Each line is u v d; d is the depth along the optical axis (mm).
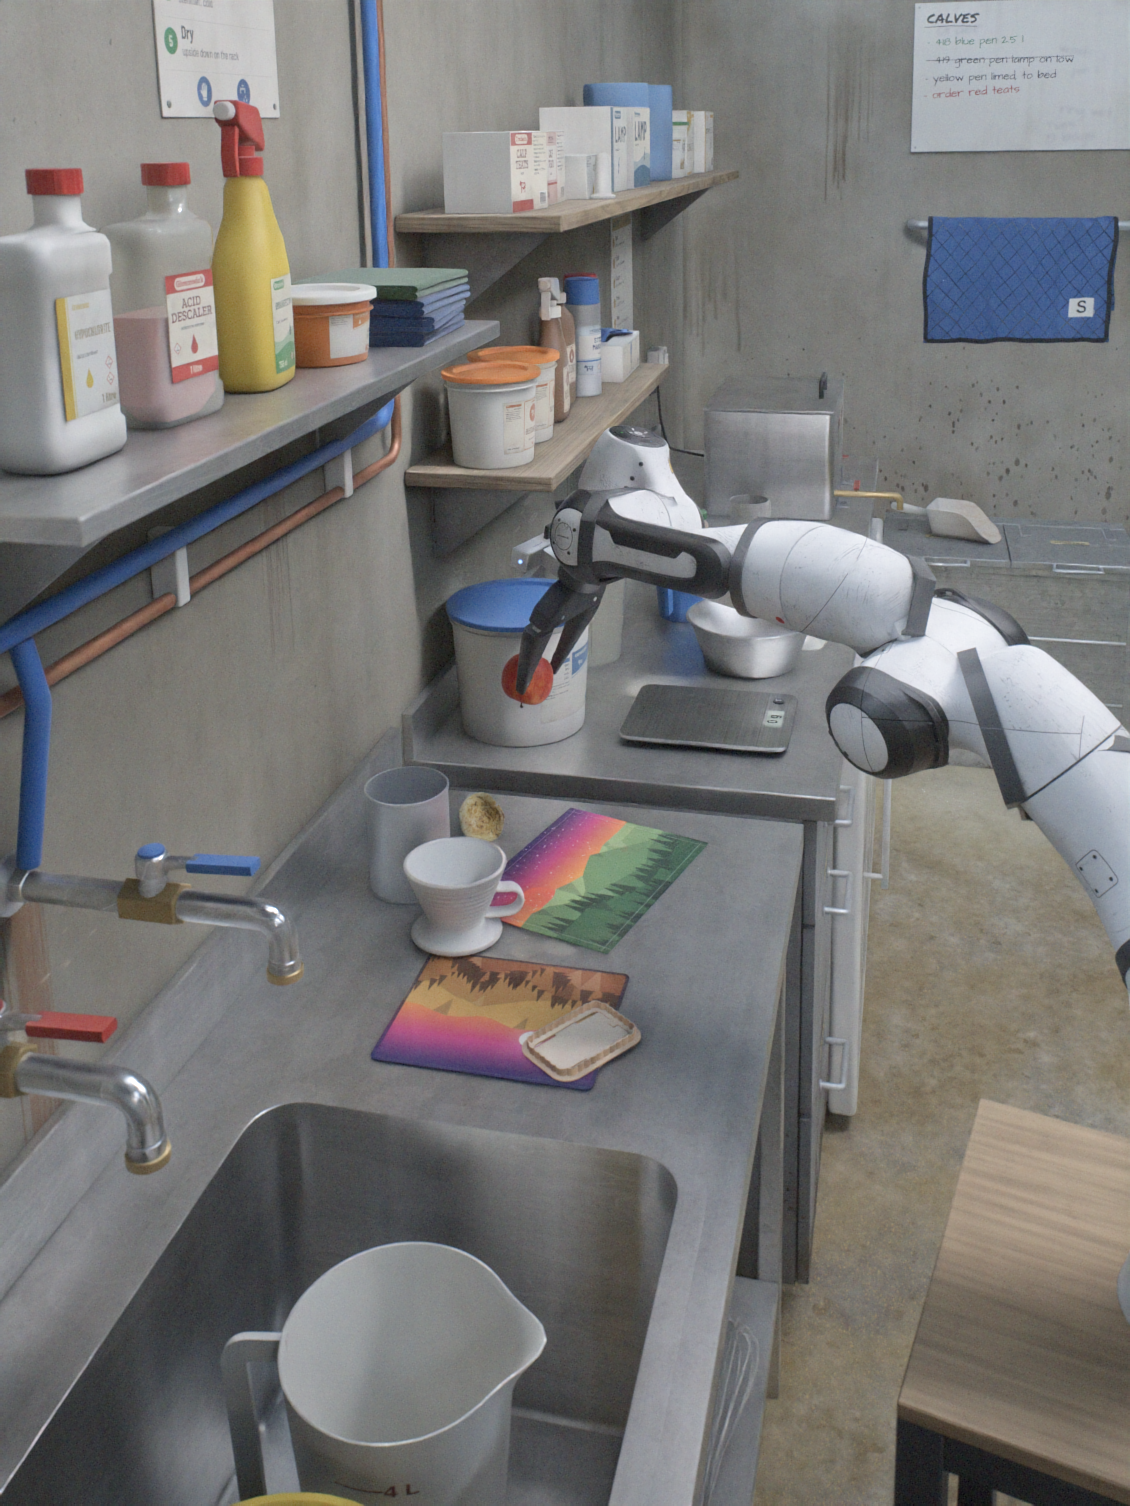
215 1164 1242
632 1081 1343
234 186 1244
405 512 1973
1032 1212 1290
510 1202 1288
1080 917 3155
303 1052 1393
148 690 1314
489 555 2377
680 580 1383
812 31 4049
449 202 1899
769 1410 1958
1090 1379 1118
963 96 3982
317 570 1683
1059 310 4047
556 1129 1278
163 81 1302
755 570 1347
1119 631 3728
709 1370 1029
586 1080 1342
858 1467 1872
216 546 1435
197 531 1317
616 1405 1298
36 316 937
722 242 4233
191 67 1351
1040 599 3760
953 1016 2813
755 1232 2020
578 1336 1295
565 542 1487
